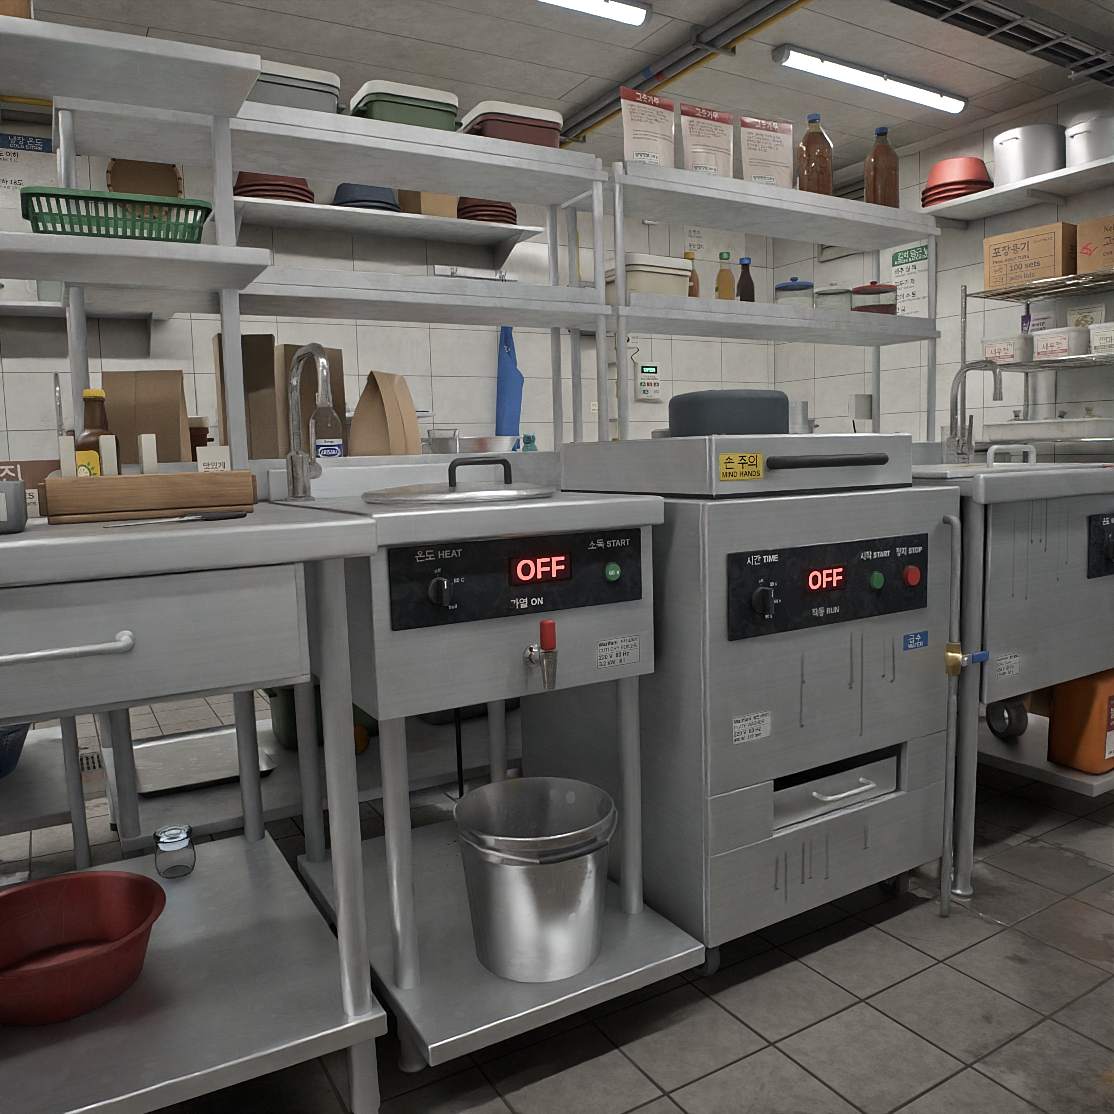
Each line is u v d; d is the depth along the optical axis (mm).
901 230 2618
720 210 2364
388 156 1860
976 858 1962
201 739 2282
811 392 5732
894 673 1619
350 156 1850
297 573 1064
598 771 1706
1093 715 2034
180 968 1267
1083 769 2064
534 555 1330
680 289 2295
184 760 2119
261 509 1390
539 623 1304
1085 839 2027
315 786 1733
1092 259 3700
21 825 1574
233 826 1776
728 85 4051
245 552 1003
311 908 1440
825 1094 1249
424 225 4411
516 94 4096
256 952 1309
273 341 1927
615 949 1404
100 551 928
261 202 3908
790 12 3241
